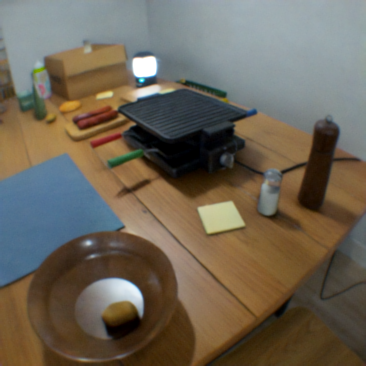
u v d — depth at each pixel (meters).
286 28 1.048
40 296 0.308
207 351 0.287
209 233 0.447
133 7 1.819
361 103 0.905
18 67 1.566
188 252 0.423
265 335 0.553
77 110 1.009
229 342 0.304
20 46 1.502
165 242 0.443
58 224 0.483
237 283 0.367
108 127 0.815
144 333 0.286
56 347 0.240
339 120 1.030
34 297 0.298
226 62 1.471
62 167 0.651
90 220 0.488
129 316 0.306
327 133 0.390
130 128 0.700
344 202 0.483
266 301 0.337
